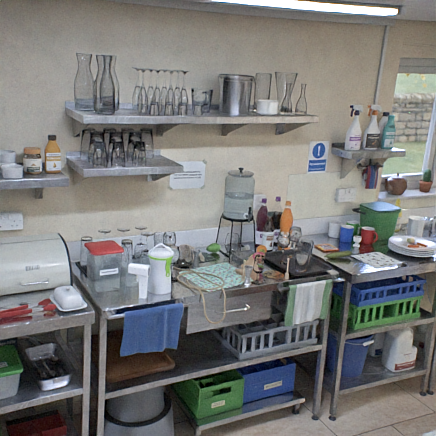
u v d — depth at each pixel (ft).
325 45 11.568
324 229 12.790
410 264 11.237
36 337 10.231
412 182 14.289
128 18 9.661
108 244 9.256
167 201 10.853
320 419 11.443
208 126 10.839
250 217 10.735
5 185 8.676
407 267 11.129
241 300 9.731
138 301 8.881
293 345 10.740
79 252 10.291
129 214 10.566
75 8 9.254
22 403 8.485
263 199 11.476
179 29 10.104
